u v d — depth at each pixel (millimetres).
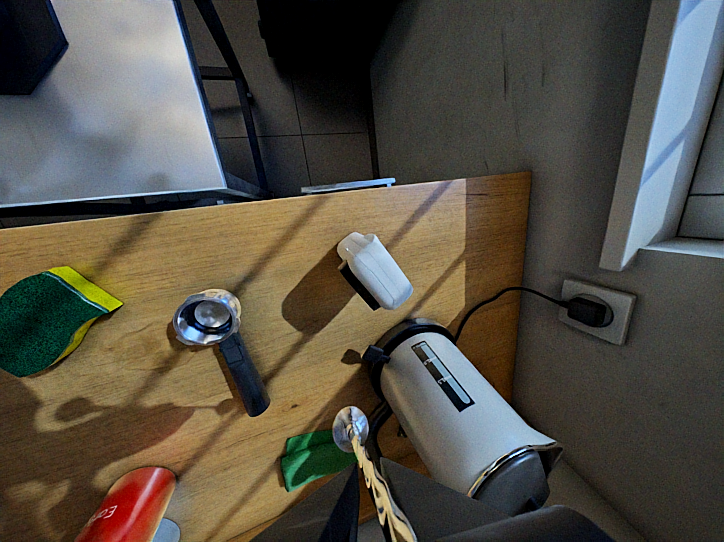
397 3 697
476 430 225
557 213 374
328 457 384
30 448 264
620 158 270
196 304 254
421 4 593
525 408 519
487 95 457
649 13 229
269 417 352
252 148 834
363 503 410
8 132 278
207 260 273
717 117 265
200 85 343
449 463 222
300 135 1048
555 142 357
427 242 364
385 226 335
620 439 350
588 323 333
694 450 277
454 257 389
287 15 688
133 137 314
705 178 281
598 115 302
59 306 221
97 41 282
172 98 316
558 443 224
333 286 332
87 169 307
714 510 270
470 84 492
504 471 194
